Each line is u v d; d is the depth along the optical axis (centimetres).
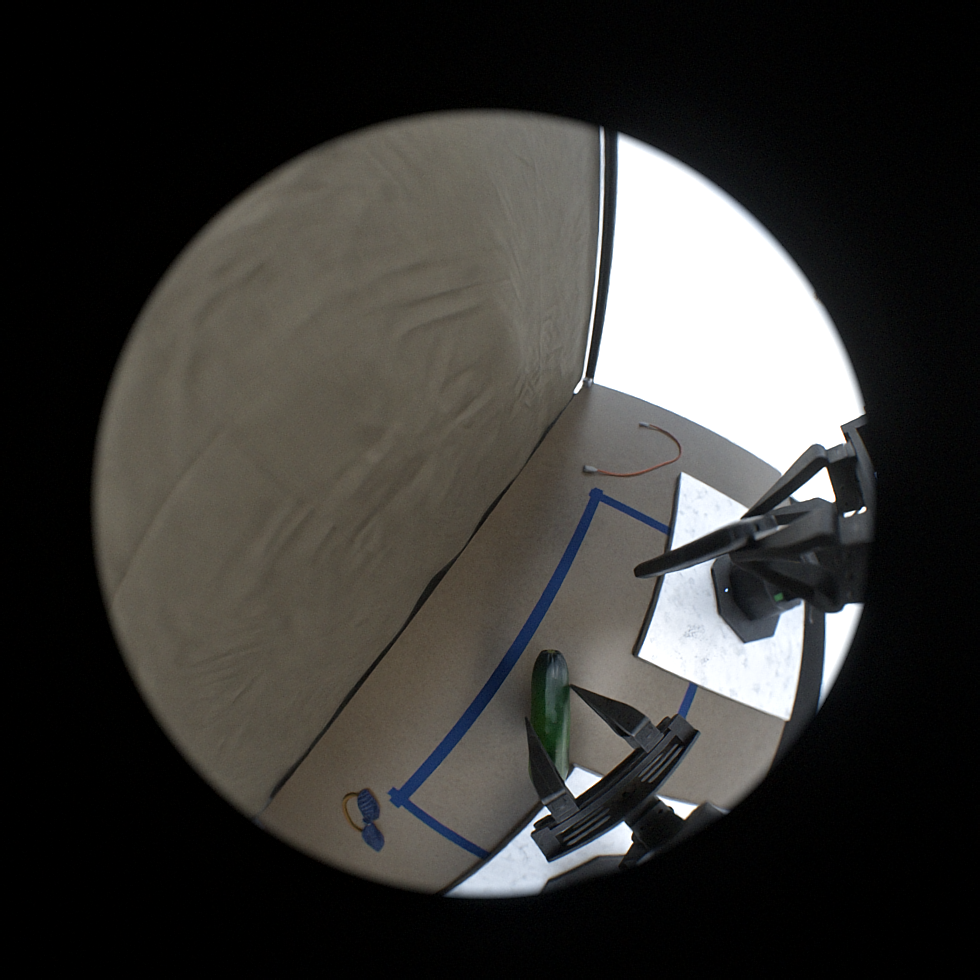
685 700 20.7
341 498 17.0
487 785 19.0
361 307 10.4
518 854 10.4
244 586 10.7
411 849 11.5
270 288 5.8
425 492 25.0
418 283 12.7
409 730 24.5
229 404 7.4
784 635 18.3
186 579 6.8
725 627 23.7
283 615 14.2
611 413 56.8
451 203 9.4
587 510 41.7
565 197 16.2
